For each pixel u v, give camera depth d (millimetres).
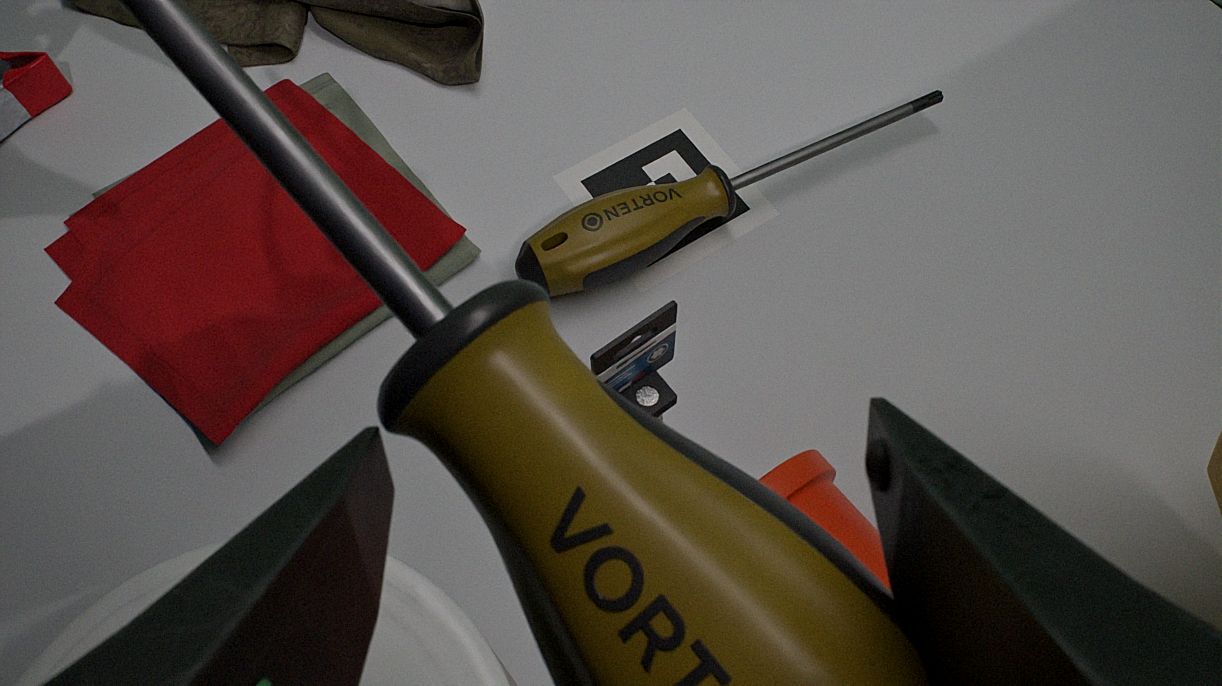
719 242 461
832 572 103
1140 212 463
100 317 446
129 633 82
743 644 97
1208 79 499
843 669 97
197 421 416
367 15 519
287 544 93
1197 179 471
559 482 105
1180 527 393
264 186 471
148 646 81
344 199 120
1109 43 512
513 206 473
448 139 493
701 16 528
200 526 402
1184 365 426
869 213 466
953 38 517
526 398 108
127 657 80
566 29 526
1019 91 499
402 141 493
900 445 102
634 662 99
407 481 409
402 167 483
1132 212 463
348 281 442
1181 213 462
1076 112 492
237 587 87
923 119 492
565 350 115
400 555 394
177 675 77
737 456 411
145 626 83
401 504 404
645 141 490
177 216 464
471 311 108
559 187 478
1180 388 421
